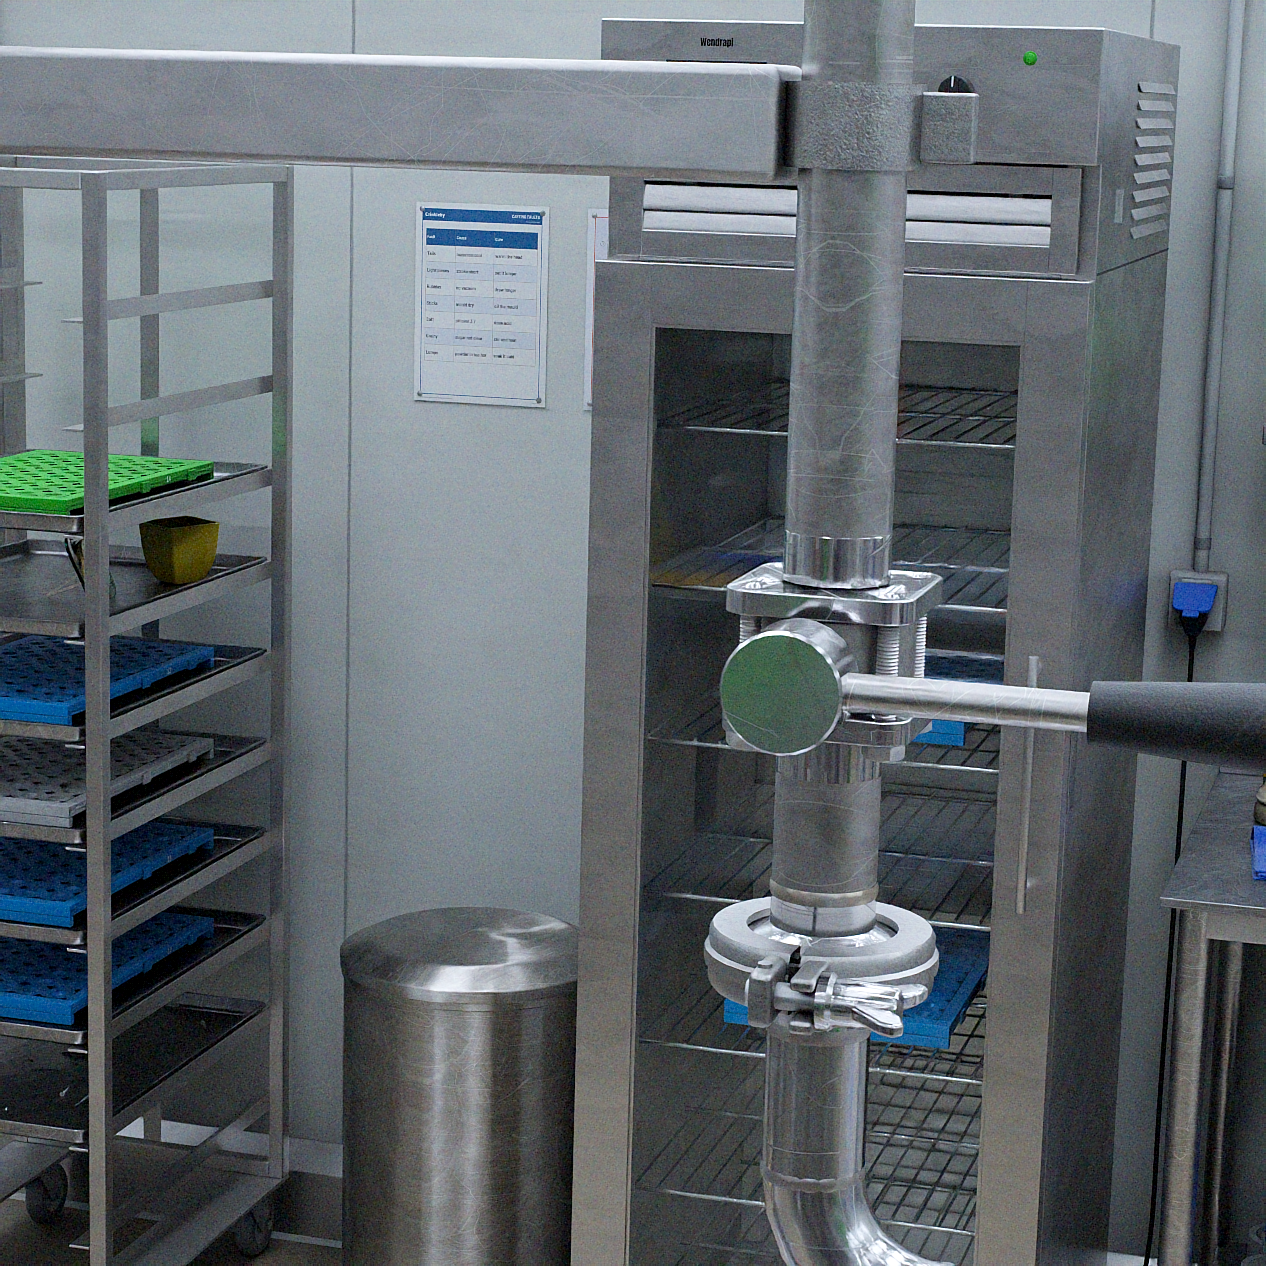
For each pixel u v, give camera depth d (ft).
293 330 14.423
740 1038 11.819
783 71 2.442
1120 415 11.674
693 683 12.447
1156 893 13.615
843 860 2.536
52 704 12.743
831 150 2.413
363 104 2.538
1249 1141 13.684
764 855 13.716
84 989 13.197
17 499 12.619
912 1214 13.801
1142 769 13.535
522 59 2.495
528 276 14.007
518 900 14.585
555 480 14.149
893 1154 13.778
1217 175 12.980
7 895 13.035
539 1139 13.312
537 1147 13.314
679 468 11.962
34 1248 14.892
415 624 14.496
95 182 11.983
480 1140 13.213
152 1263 13.653
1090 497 10.997
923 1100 13.688
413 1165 13.283
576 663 14.278
